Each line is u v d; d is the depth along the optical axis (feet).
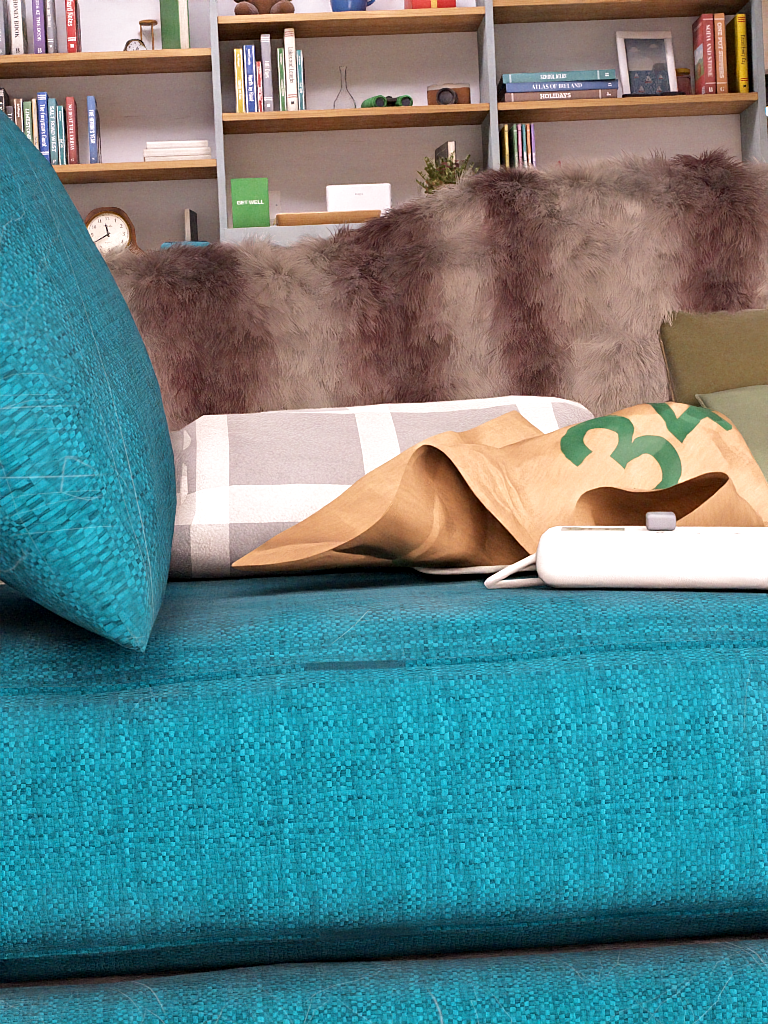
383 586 4.323
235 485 4.748
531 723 3.313
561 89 22.807
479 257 11.144
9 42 23.343
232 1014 3.298
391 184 23.570
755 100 22.933
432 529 4.225
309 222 22.121
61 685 3.379
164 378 10.822
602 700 3.322
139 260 11.187
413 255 11.280
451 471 4.292
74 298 3.412
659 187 11.283
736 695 3.337
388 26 23.124
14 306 3.272
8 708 3.316
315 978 3.351
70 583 3.226
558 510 4.288
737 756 3.328
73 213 3.696
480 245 11.225
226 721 3.304
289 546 4.349
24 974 3.405
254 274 11.152
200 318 10.911
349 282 11.119
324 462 4.810
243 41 23.473
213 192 23.471
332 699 3.313
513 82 22.788
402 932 3.385
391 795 3.294
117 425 3.334
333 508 4.514
